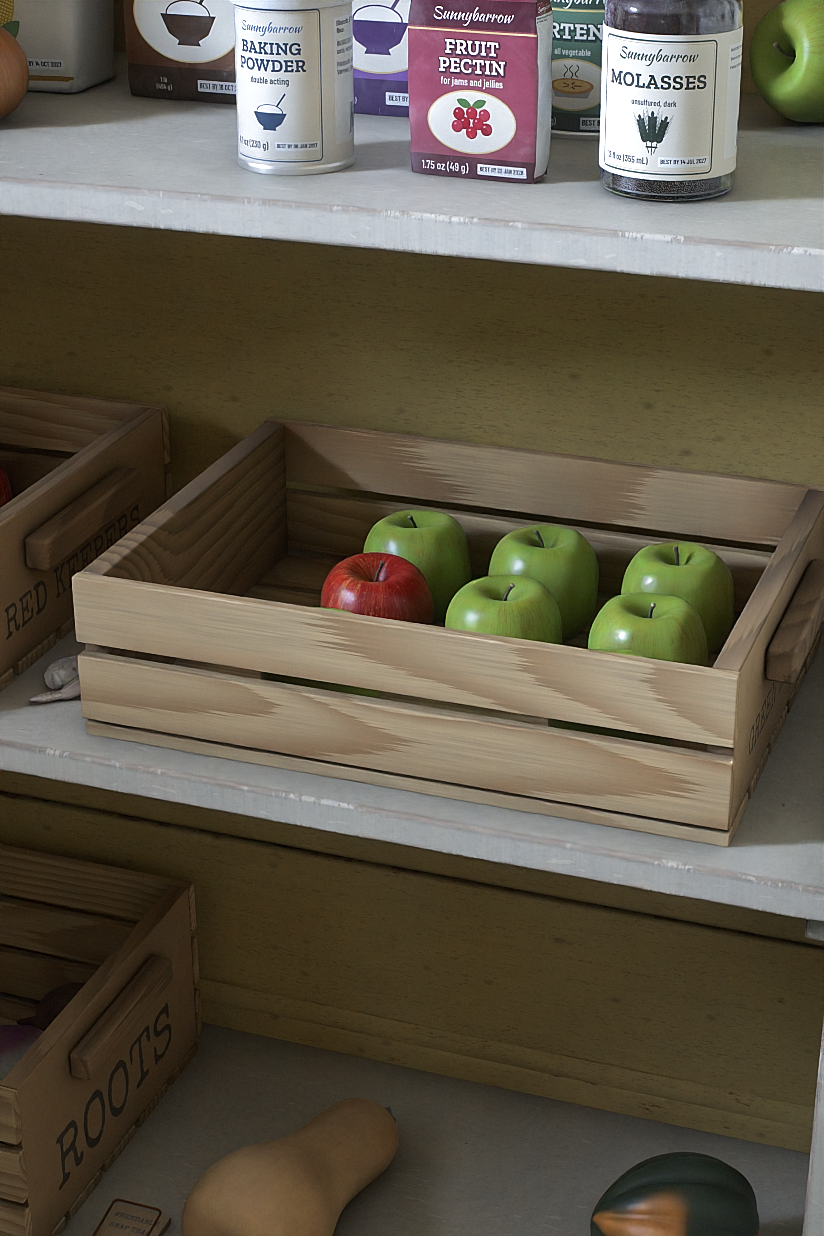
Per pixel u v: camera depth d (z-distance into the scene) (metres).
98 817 1.832
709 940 1.670
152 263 1.603
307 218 1.148
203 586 1.472
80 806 1.840
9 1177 1.556
